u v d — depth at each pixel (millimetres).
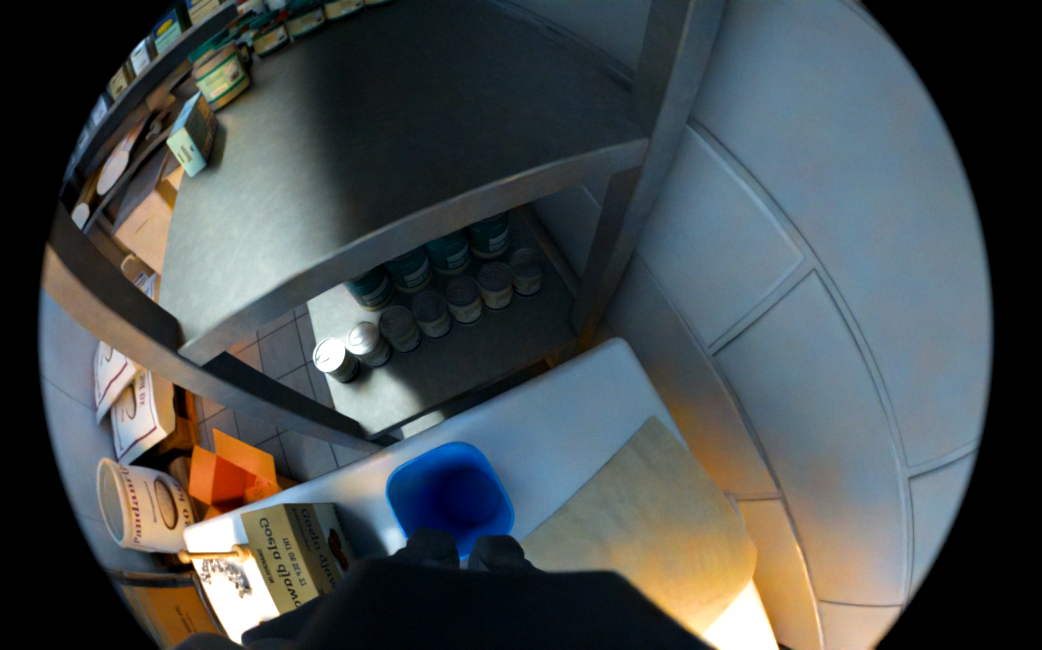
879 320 157
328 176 232
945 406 94
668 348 470
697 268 347
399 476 203
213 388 232
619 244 378
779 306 259
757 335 299
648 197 318
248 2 360
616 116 255
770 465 336
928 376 114
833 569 226
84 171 552
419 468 217
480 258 672
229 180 242
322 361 523
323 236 210
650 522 271
